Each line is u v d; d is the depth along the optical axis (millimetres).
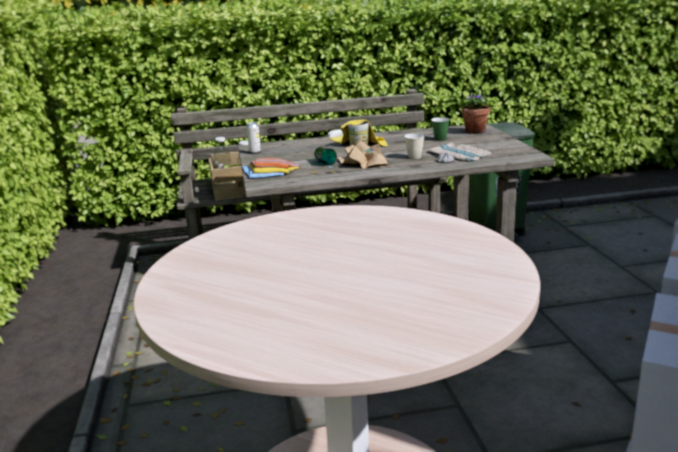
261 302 1546
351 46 4112
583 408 2342
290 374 1261
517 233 3885
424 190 4625
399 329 1399
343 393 1235
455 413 2350
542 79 4499
